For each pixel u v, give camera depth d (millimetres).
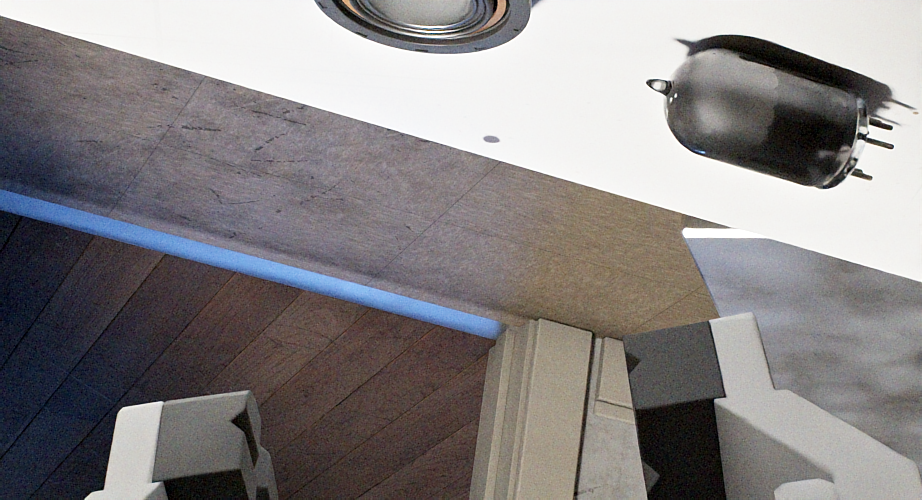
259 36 381
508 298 2568
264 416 3099
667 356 238
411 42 361
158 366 2959
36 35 2108
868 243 427
